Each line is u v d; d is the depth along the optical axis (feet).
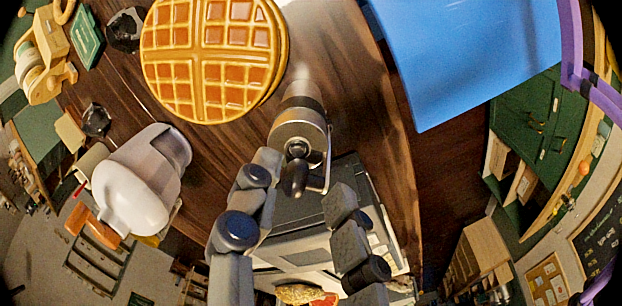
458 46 0.450
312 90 0.604
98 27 0.403
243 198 0.194
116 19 0.345
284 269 0.890
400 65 0.529
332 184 0.774
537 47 0.320
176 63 0.520
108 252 6.982
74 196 0.565
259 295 9.337
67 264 3.795
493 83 0.505
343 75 0.680
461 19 0.385
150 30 0.424
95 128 0.687
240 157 0.951
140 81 0.654
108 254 6.919
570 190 1.266
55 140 2.291
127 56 0.561
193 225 1.463
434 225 7.113
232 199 0.198
